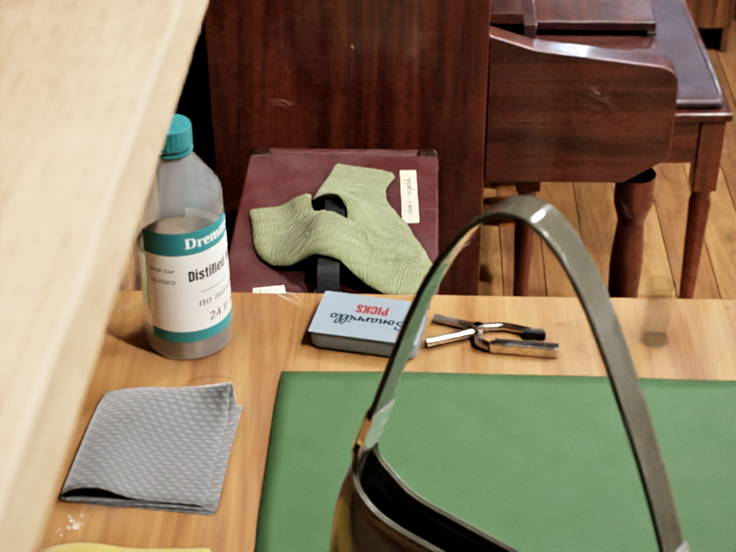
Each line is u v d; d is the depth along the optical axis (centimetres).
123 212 42.7
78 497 109.6
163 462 112.5
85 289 38.0
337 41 185.6
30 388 33.8
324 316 125.8
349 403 118.8
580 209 303.7
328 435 115.5
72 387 36.7
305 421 116.9
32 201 40.8
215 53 187.3
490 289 279.8
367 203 167.1
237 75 189.0
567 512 107.9
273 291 143.2
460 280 206.3
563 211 303.1
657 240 293.5
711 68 249.9
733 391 119.5
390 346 123.1
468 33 184.2
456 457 113.1
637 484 110.4
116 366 123.5
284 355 124.5
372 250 159.2
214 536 106.5
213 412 116.4
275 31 185.1
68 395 36.3
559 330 127.1
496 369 122.6
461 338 125.5
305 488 110.4
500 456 113.2
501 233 296.3
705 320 128.1
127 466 111.3
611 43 196.2
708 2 355.3
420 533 93.9
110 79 47.1
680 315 128.7
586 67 186.3
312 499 109.4
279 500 109.3
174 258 117.7
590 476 111.2
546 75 187.2
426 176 176.7
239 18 184.3
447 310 129.7
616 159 193.9
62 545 104.2
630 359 72.8
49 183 41.6
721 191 309.1
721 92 242.5
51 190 41.3
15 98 46.0
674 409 117.7
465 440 114.8
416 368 122.8
